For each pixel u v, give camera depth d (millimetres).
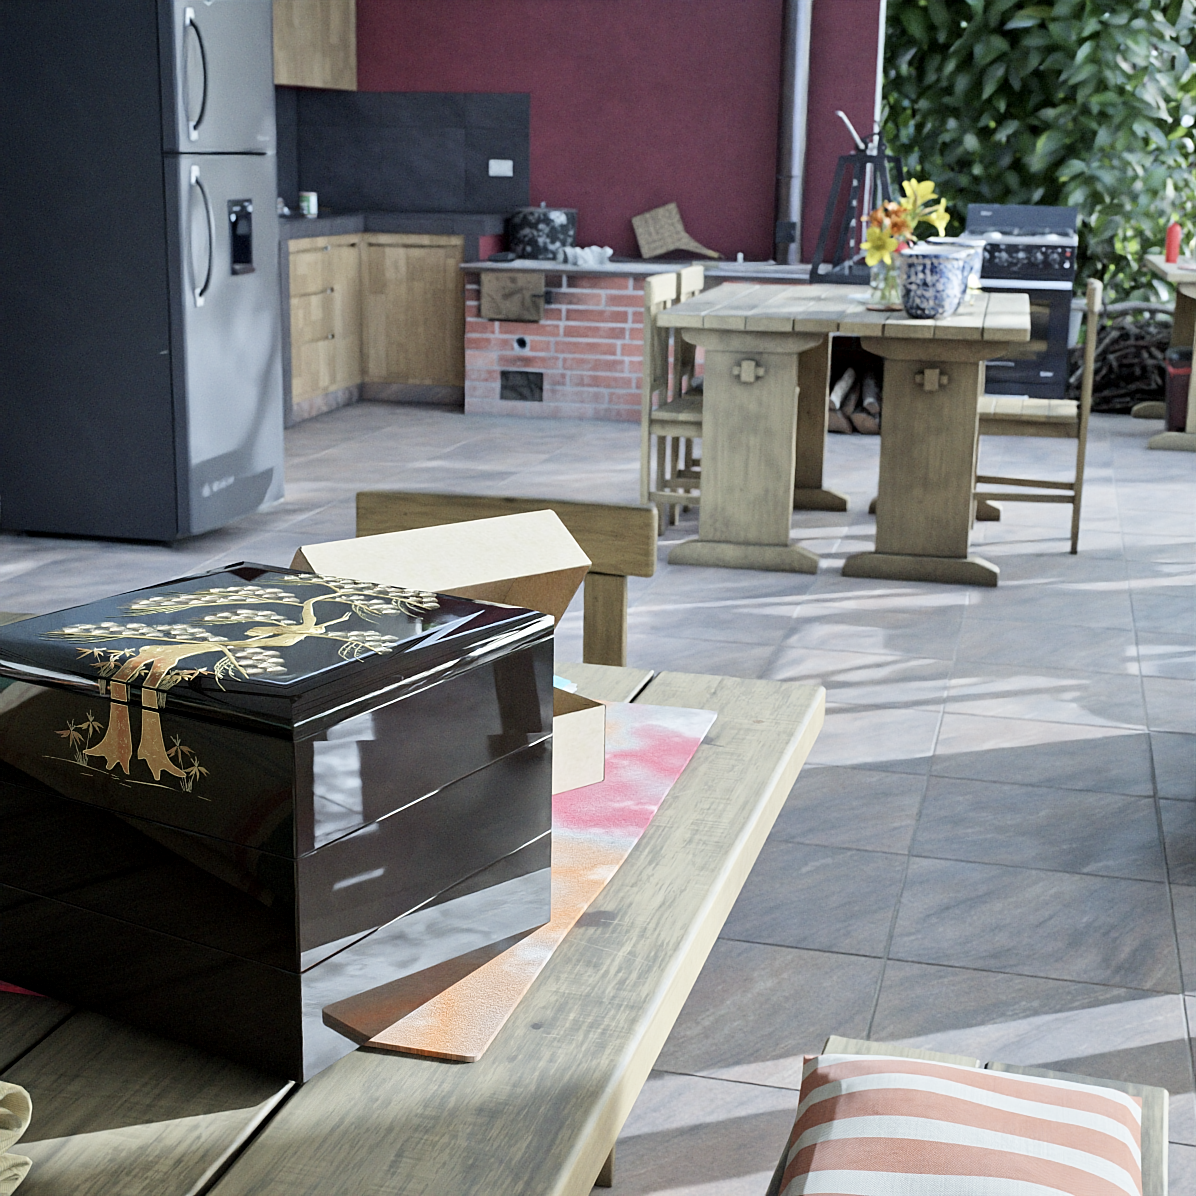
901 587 5314
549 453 7530
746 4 8678
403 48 9138
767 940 2920
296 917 884
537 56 8981
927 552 5373
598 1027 988
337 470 7052
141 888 937
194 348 5486
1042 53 9325
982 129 10041
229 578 1105
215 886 908
